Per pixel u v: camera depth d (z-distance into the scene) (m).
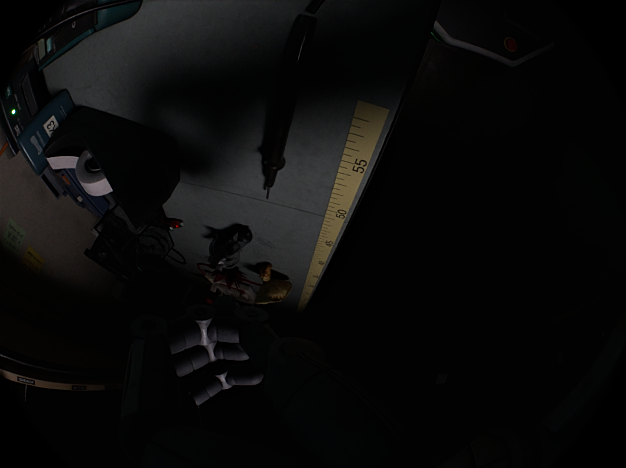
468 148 0.736
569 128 0.328
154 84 0.088
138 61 0.070
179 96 0.097
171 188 0.155
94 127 0.094
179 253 0.391
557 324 0.413
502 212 0.940
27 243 0.158
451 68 0.487
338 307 3.586
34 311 0.149
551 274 0.509
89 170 0.106
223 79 0.086
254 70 0.081
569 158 0.402
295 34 0.058
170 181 0.146
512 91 0.421
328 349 4.709
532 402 1.325
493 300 2.025
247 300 0.534
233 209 0.195
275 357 0.064
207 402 1.649
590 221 0.289
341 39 0.062
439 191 1.005
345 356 2.797
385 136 0.098
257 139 0.119
